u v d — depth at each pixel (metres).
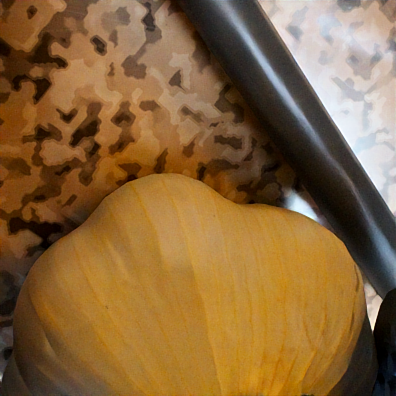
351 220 0.105
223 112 0.107
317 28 0.106
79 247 0.085
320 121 0.096
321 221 0.120
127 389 0.076
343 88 0.111
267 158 0.112
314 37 0.106
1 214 0.104
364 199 0.103
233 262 0.082
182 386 0.076
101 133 0.103
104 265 0.082
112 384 0.076
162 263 0.080
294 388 0.079
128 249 0.081
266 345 0.079
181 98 0.104
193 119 0.106
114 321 0.077
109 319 0.077
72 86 0.099
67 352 0.077
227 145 0.109
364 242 0.107
